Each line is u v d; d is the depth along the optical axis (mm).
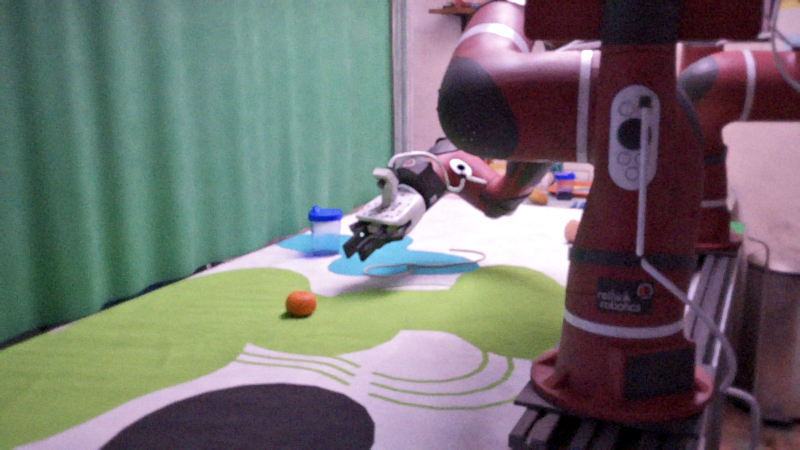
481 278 1542
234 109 1660
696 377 911
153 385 1055
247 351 1173
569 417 925
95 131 1336
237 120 1670
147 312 1348
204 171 1616
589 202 901
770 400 2737
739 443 2605
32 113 1219
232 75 1646
